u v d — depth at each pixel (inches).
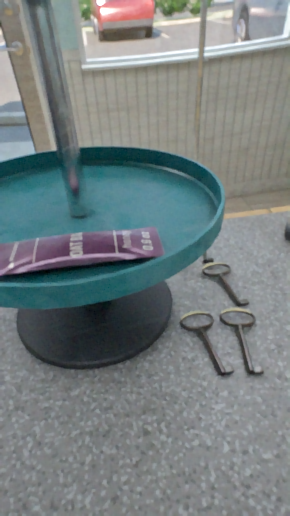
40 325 14.22
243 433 10.73
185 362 12.79
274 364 12.58
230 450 10.38
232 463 10.12
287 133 98.03
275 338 13.51
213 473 9.95
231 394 11.72
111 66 82.17
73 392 12.10
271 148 99.68
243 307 14.91
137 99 87.72
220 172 101.50
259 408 11.32
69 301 8.50
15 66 83.76
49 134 89.57
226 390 11.84
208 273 16.50
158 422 11.08
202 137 95.06
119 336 13.46
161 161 15.61
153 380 12.26
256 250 18.25
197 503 9.45
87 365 12.67
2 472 10.36
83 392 12.07
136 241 10.13
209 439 10.63
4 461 10.57
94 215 12.50
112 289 8.55
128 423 11.11
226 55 84.32
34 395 12.13
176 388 11.97
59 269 9.95
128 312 14.42
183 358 12.93
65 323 14.14
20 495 9.88
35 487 9.98
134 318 14.16
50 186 14.79
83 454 10.51
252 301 15.18
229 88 89.39
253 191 106.41
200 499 9.51
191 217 11.97
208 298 15.47
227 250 18.40
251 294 15.54
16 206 13.39
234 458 10.22
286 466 10.05
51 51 9.69
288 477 9.86
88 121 88.98
